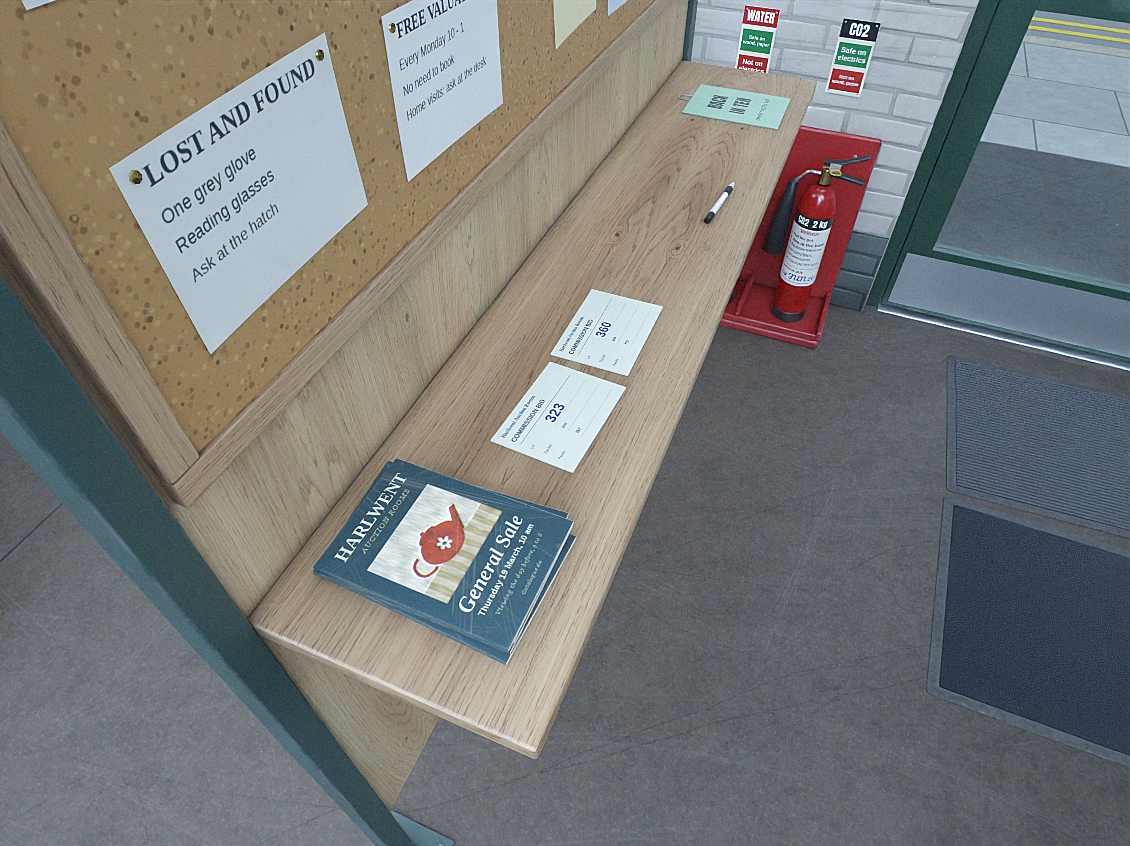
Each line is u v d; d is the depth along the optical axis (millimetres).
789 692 1556
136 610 1702
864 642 1634
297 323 591
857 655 1613
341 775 924
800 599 1711
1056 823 1368
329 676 842
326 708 857
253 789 1426
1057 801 1395
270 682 703
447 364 891
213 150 461
